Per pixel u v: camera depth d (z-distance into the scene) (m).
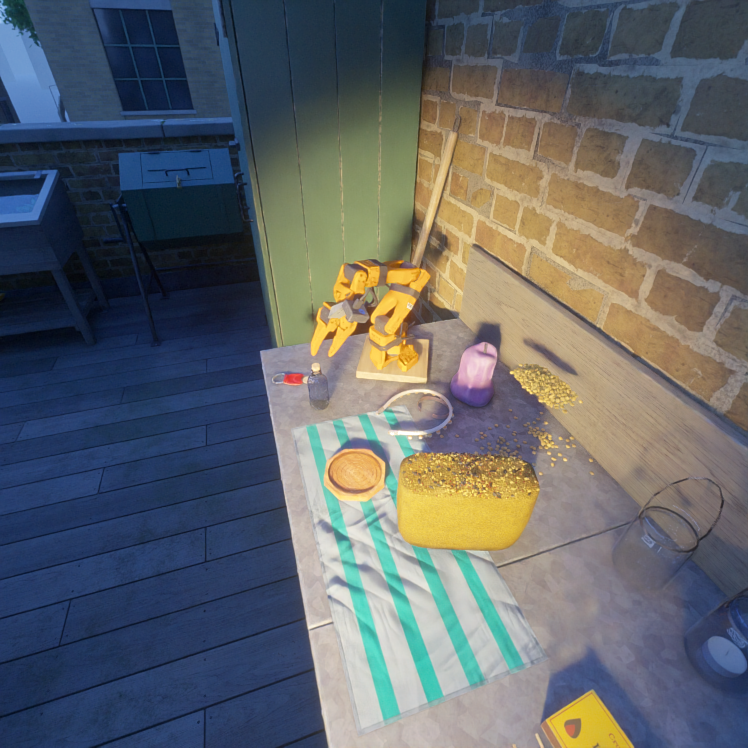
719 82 0.482
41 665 1.217
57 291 2.926
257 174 1.150
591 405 0.721
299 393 0.879
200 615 1.328
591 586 0.560
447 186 1.146
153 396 2.182
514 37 0.793
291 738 1.089
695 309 0.556
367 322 1.549
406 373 0.906
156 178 2.213
